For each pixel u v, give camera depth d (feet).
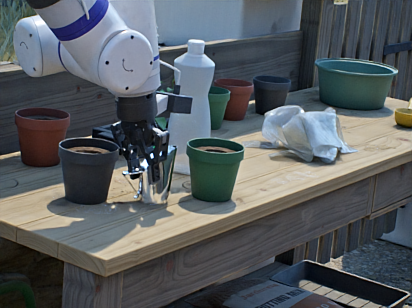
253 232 6.745
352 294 10.159
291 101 9.541
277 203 6.679
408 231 14.381
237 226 6.352
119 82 5.301
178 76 6.335
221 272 6.540
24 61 5.711
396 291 9.927
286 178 7.111
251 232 6.725
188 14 10.121
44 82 7.506
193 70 6.819
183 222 6.054
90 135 8.040
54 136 6.813
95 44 5.212
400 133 8.684
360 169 7.533
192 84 6.848
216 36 9.963
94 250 5.502
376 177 8.055
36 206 6.106
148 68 5.383
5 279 8.177
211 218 6.166
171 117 6.953
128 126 6.216
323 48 10.308
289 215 7.078
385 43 12.968
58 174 6.753
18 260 8.310
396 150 8.118
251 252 6.782
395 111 8.900
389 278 13.298
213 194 6.441
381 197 8.207
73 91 7.773
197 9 10.046
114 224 5.920
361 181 7.855
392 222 14.256
